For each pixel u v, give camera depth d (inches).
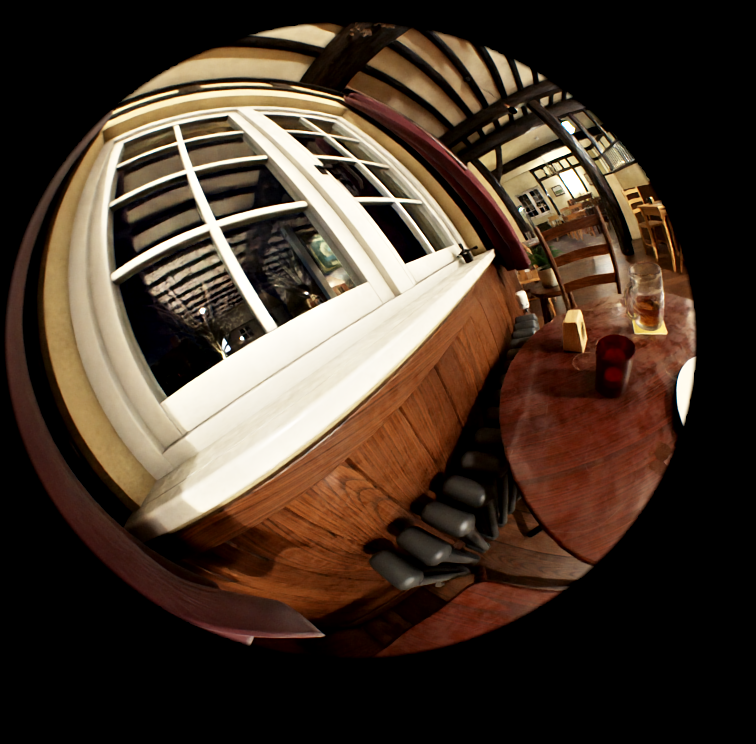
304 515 6.37
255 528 5.04
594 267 42.35
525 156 68.59
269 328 11.09
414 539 5.99
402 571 4.04
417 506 9.80
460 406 13.29
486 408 16.00
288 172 12.87
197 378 8.25
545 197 119.45
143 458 4.84
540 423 6.98
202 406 8.10
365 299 14.57
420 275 18.83
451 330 13.14
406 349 8.76
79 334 3.49
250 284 10.90
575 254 15.97
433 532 10.45
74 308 3.15
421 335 9.46
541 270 29.64
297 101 12.71
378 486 8.72
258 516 5.06
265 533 5.15
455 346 13.88
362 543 7.27
